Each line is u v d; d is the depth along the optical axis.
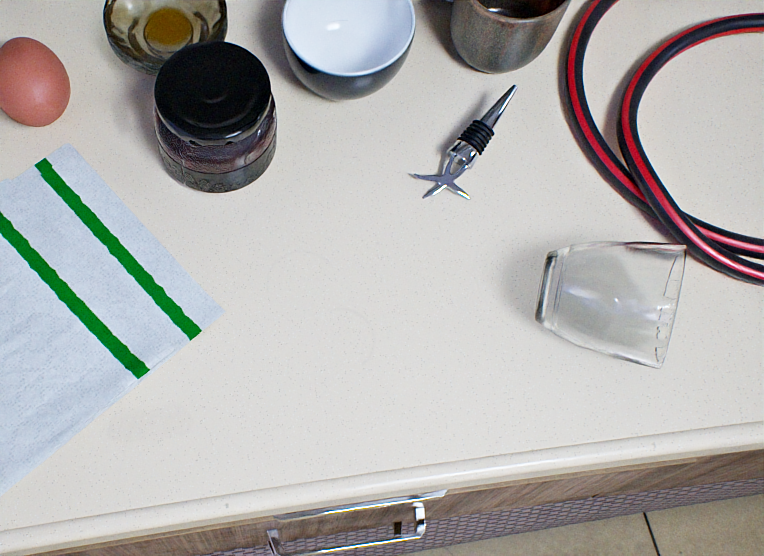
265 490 0.619
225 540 1.090
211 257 0.691
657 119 0.731
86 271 0.683
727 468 1.222
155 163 0.724
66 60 0.763
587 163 0.717
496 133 0.729
